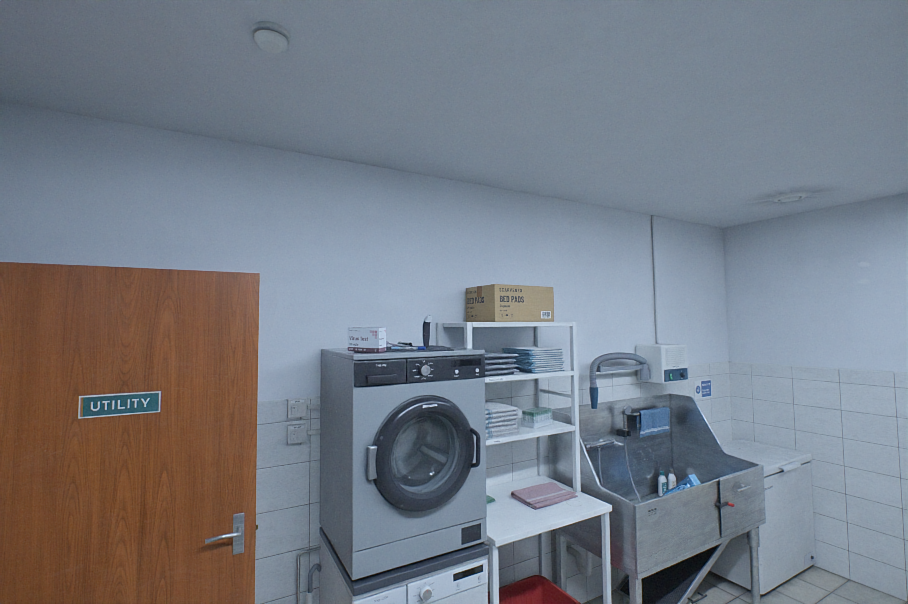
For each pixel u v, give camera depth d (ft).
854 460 10.132
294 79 4.951
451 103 5.527
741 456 10.620
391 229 7.758
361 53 4.491
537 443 9.024
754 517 8.904
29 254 5.378
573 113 5.814
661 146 6.917
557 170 7.968
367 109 5.660
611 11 3.911
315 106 5.567
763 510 9.162
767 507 9.678
